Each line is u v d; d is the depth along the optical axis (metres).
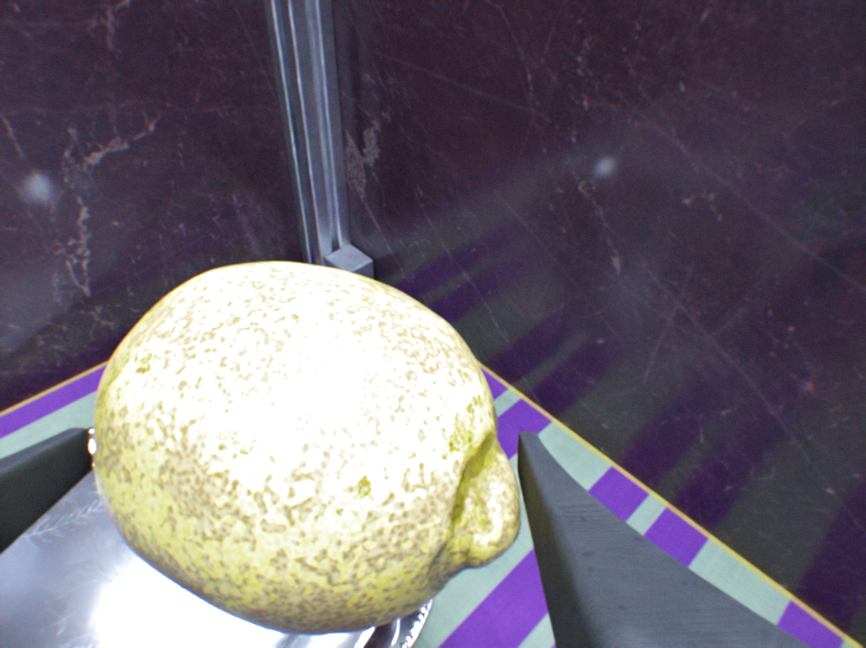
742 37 0.272
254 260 0.601
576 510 0.085
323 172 0.555
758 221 0.306
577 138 0.362
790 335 0.322
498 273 0.478
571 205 0.390
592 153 0.360
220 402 0.094
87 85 0.414
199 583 0.099
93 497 0.441
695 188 0.322
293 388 0.094
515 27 0.357
